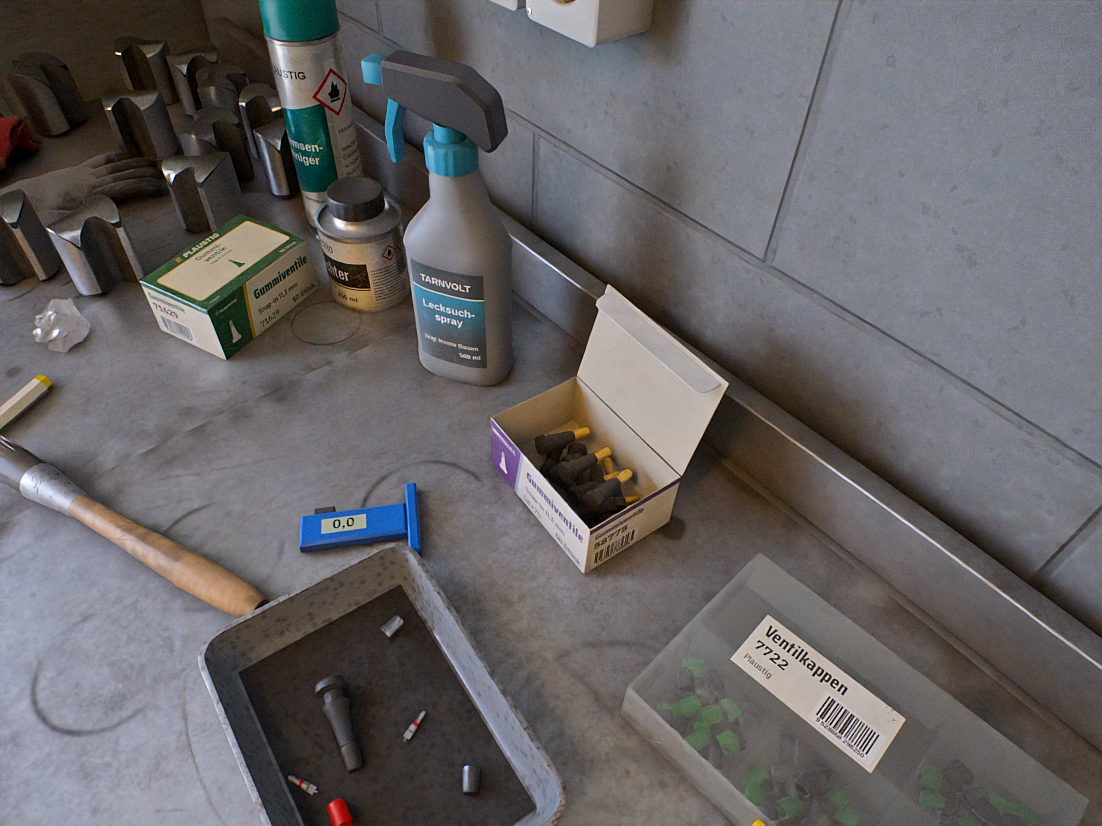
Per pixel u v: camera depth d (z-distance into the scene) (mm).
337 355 640
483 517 532
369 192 627
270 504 533
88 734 421
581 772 419
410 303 691
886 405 487
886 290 447
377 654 458
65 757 412
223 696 416
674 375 478
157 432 574
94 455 557
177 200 718
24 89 831
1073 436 399
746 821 405
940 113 372
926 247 414
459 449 574
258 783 385
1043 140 342
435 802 403
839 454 505
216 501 533
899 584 500
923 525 468
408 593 486
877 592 503
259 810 372
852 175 428
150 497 533
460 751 421
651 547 520
